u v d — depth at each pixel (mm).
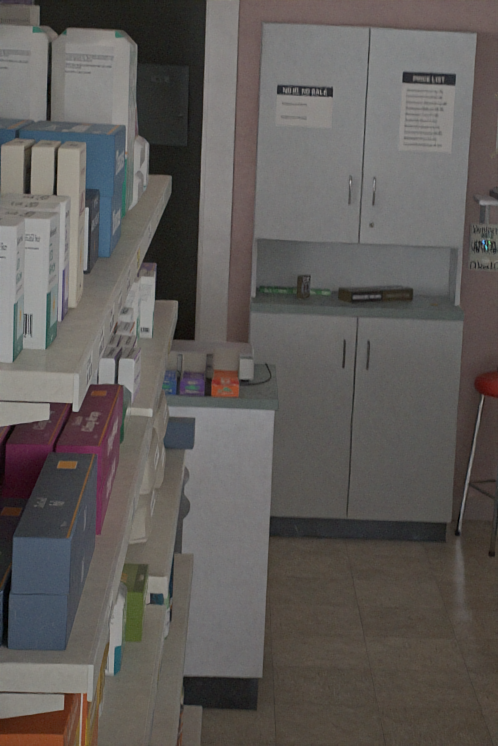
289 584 6311
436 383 6763
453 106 6741
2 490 1908
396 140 6752
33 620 1565
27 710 1545
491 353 7183
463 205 6806
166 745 2630
